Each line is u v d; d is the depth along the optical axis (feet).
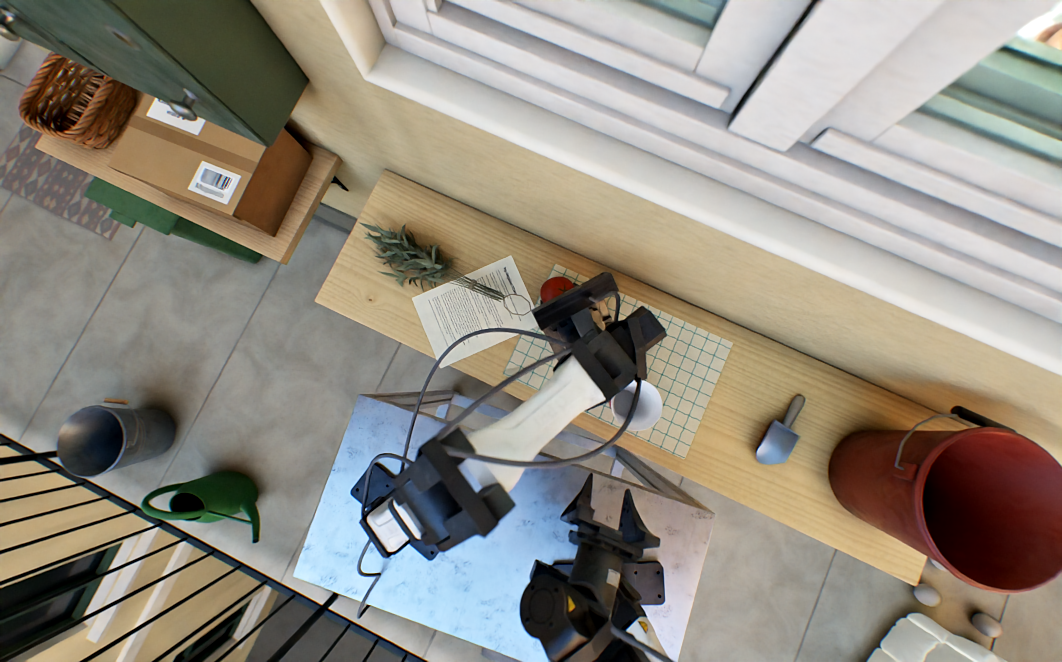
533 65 1.428
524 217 2.300
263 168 2.368
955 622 4.681
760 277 1.751
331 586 2.334
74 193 5.545
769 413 2.322
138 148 2.346
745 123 1.280
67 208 5.522
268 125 1.773
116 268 5.425
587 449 5.005
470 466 1.303
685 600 2.281
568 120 1.576
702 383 2.348
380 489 2.359
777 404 2.327
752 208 1.517
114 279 5.417
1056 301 1.348
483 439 1.210
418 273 2.381
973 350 1.554
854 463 2.083
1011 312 1.449
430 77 1.611
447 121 1.680
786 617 4.729
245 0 1.468
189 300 5.350
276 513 5.004
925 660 4.158
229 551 4.965
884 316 1.606
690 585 2.289
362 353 5.211
